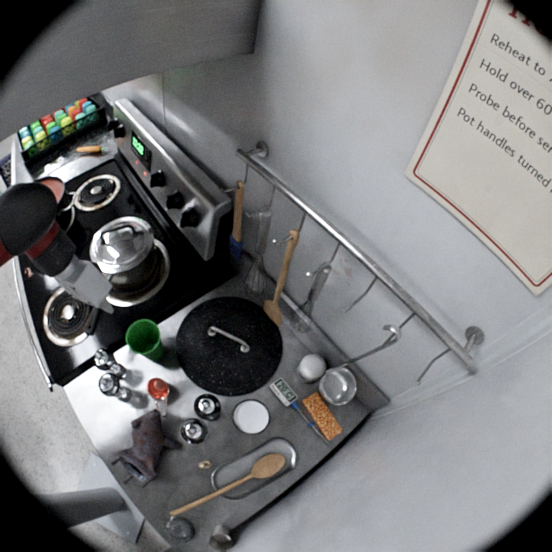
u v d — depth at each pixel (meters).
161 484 0.511
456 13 0.179
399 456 0.351
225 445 0.598
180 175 0.691
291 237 0.470
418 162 0.313
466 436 0.248
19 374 1.237
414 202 0.353
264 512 0.546
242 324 0.748
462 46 0.195
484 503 0.132
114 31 0.231
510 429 0.187
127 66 0.283
